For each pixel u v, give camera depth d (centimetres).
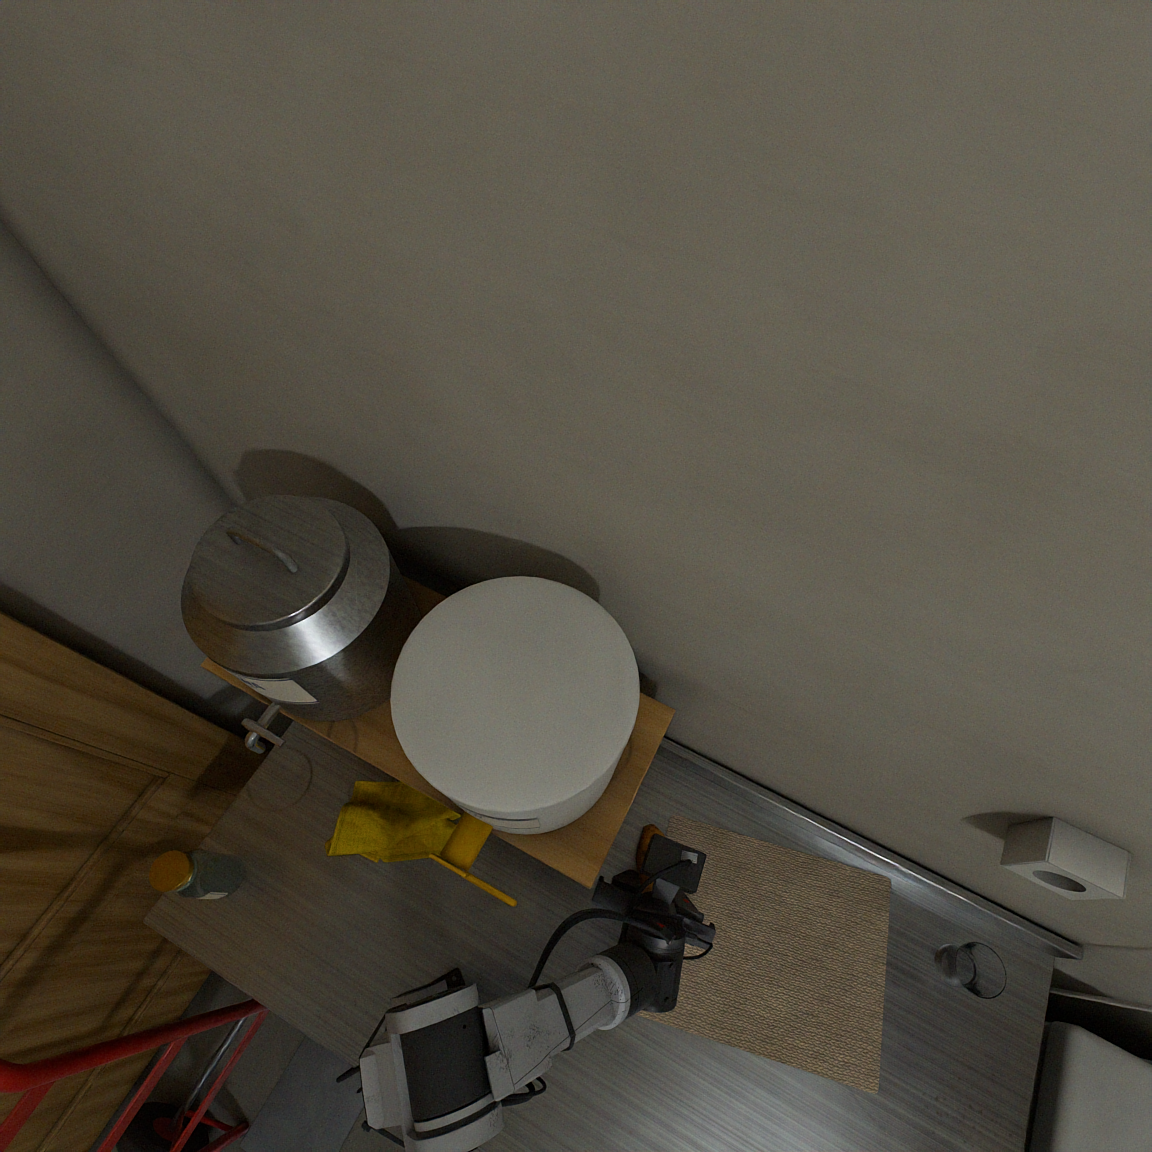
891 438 32.5
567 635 52.1
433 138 30.9
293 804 92.2
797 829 91.5
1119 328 23.7
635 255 30.9
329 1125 142.7
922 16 19.5
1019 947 85.0
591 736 48.4
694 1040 79.9
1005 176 21.7
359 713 68.9
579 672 50.7
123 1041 81.0
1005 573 36.2
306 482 78.0
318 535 56.2
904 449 32.6
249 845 89.6
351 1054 78.9
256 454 78.3
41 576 78.3
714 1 21.5
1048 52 18.8
